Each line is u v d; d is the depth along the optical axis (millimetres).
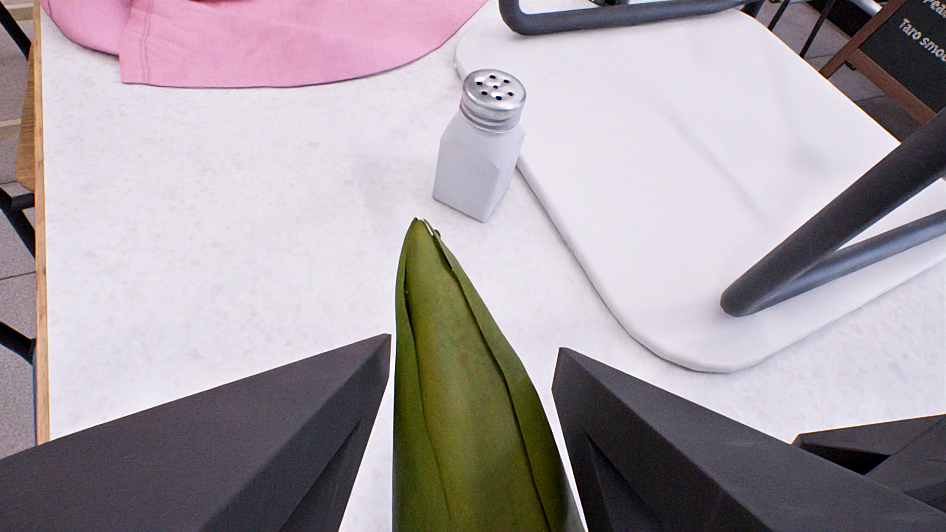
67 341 284
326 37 425
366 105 432
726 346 339
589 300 356
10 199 673
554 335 336
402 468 83
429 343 85
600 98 471
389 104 437
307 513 69
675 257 376
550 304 349
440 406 81
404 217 371
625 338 344
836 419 335
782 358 355
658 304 349
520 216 390
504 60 480
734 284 311
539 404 88
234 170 370
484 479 77
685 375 335
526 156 411
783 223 415
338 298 326
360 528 256
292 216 356
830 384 349
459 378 82
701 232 394
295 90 428
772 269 277
